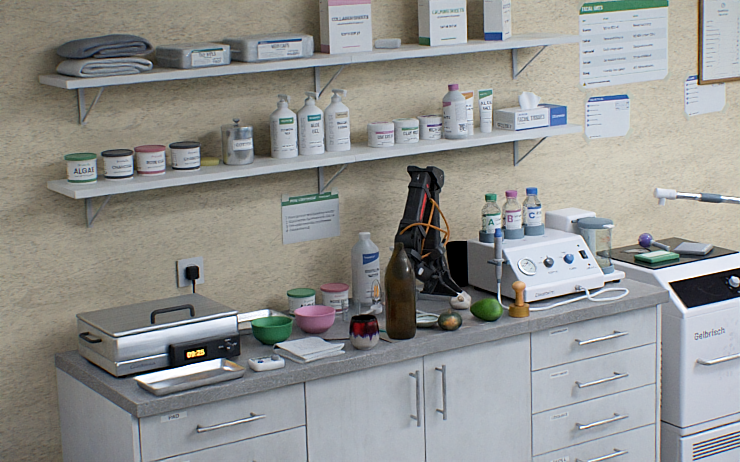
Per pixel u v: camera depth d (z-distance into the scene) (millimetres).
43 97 4224
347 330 4484
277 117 4506
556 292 4746
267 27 4576
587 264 4846
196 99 4483
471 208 5104
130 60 4148
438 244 4766
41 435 4374
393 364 4336
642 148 5490
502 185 5162
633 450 4915
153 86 4401
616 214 5469
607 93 5358
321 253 4804
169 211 4490
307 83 4682
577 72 5268
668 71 5503
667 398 5024
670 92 5524
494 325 4489
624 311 4746
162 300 4366
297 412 4181
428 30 4735
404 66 4870
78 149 4304
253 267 4676
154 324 4108
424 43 4762
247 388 4034
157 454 3961
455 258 4925
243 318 4621
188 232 4535
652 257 5123
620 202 5471
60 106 4255
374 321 4260
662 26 5452
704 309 4956
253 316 4638
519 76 5132
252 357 4238
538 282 4717
